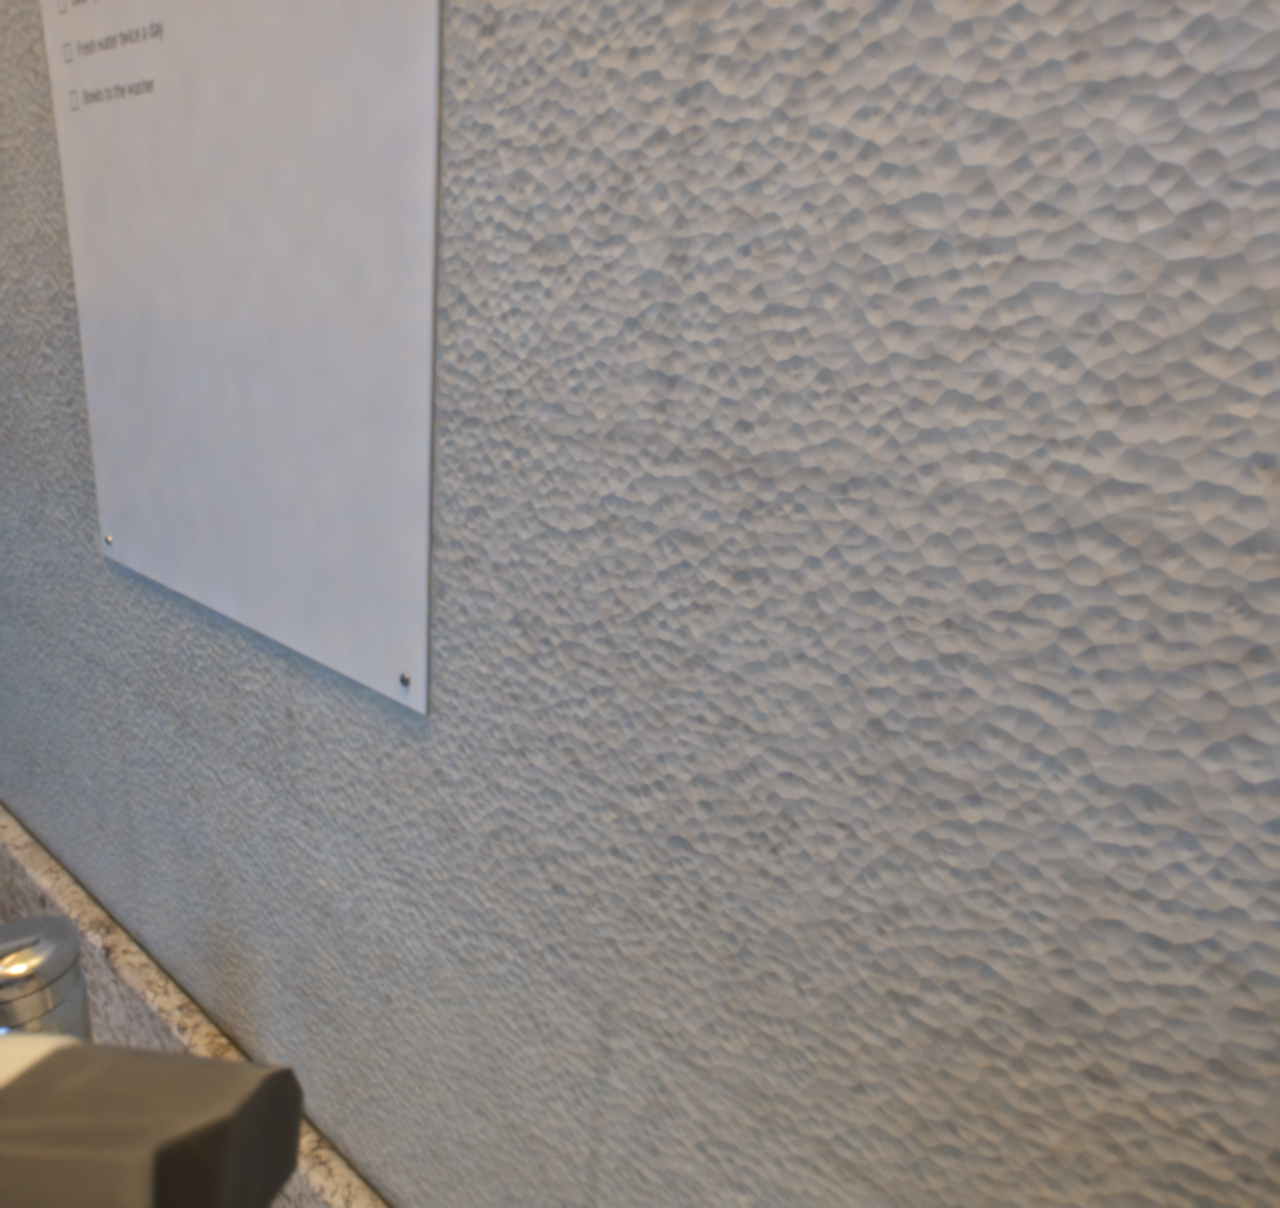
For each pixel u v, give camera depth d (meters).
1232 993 0.173
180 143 0.349
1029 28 0.163
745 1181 0.266
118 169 0.385
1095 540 0.173
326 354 0.315
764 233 0.204
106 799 0.554
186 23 0.330
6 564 0.588
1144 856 0.178
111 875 0.575
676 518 0.235
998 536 0.184
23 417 0.518
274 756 0.402
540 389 0.257
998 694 0.190
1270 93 0.144
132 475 0.435
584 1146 0.312
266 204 0.321
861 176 0.187
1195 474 0.160
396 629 0.319
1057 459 0.174
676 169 0.215
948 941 0.209
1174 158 0.153
